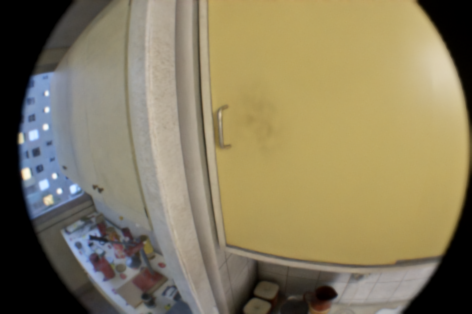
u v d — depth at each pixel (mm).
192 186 494
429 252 281
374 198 322
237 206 456
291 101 350
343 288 710
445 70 206
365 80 285
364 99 294
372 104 290
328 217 371
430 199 274
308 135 352
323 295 732
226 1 346
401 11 209
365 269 349
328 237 380
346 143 326
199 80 437
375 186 317
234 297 659
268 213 426
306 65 322
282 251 437
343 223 360
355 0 246
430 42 207
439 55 204
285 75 343
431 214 275
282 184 396
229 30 362
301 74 330
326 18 282
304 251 412
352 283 685
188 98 435
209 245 529
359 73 287
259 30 338
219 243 506
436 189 264
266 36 337
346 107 312
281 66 341
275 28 325
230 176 443
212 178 457
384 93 275
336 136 331
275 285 815
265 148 393
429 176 270
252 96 378
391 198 306
